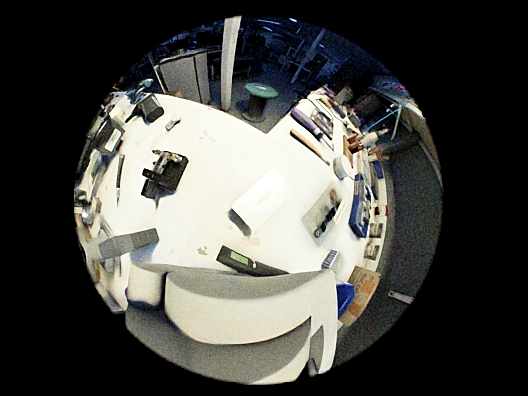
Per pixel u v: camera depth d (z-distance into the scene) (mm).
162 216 121
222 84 613
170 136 134
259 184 140
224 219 151
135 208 101
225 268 140
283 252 170
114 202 75
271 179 146
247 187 166
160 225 118
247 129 179
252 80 1320
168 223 123
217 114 166
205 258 134
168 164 119
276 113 1272
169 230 122
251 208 134
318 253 193
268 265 160
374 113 464
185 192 138
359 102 523
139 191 107
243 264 122
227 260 114
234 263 116
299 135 196
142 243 73
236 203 129
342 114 352
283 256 169
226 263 113
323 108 314
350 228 241
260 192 139
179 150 139
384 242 253
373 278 138
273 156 186
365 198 243
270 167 181
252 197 136
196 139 150
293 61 1208
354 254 248
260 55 1733
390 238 223
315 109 260
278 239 170
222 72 453
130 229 90
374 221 350
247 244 156
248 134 178
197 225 138
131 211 96
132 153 99
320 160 225
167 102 128
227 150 164
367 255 259
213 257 138
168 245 118
